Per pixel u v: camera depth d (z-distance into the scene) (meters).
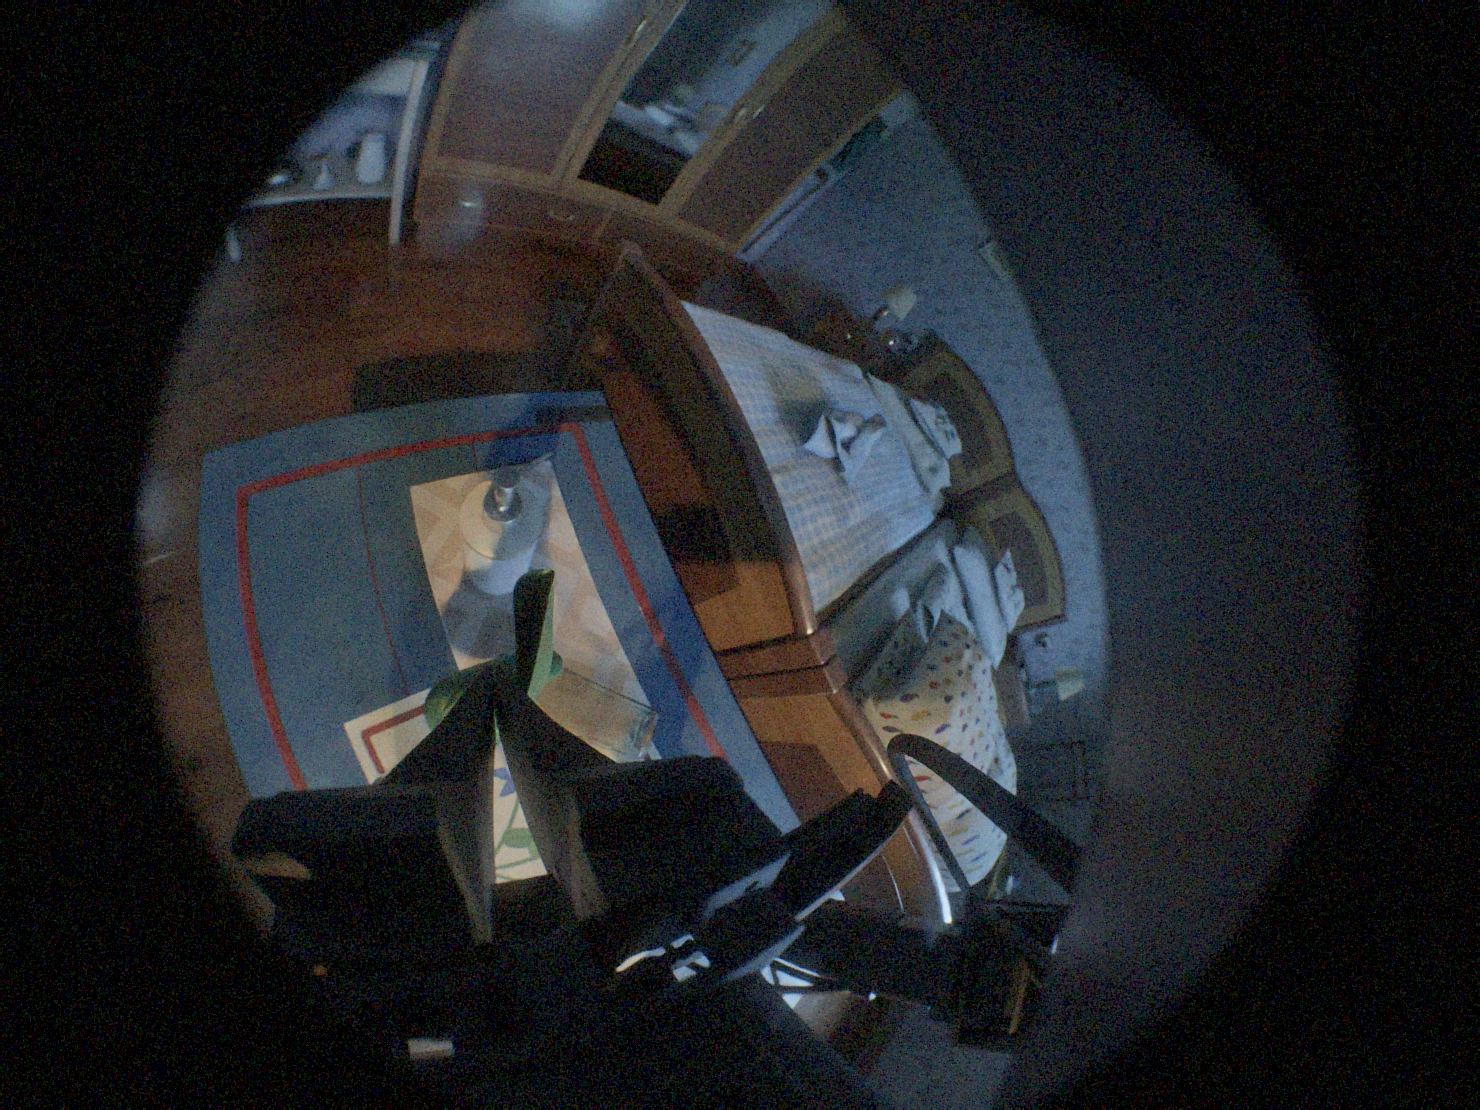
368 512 0.244
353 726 0.183
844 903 0.185
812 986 0.120
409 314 0.698
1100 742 1.593
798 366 1.006
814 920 0.165
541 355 1.025
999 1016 0.072
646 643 0.427
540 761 0.055
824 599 0.701
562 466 0.423
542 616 0.178
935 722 0.558
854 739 0.513
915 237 1.594
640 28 0.337
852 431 0.843
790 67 0.606
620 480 0.480
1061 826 1.497
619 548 0.446
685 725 0.421
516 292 1.007
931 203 1.426
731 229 1.472
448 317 0.799
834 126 0.930
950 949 0.111
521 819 0.259
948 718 0.562
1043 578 1.703
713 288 2.003
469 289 0.867
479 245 0.921
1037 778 1.955
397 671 0.231
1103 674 1.557
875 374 1.949
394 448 0.276
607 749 0.348
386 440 0.270
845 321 1.767
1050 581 1.677
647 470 0.681
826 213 1.868
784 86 0.694
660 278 0.527
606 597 0.412
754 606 0.585
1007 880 1.164
